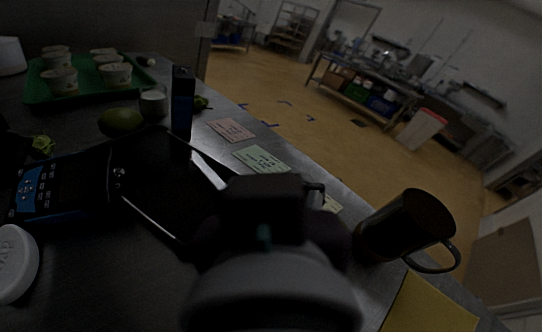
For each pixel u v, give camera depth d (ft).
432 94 11.054
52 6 1.376
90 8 1.646
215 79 9.205
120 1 1.775
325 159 6.595
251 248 0.187
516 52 7.741
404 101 14.082
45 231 0.590
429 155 9.949
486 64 9.224
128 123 0.924
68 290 0.497
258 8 18.027
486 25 8.022
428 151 10.345
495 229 5.737
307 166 1.290
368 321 0.695
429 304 0.796
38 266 0.498
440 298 0.829
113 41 2.166
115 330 0.470
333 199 1.134
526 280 2.793
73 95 1.046
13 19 1.222
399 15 10.955
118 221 0.720
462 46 9.603
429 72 11.852
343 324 0.180
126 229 0.709
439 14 9.359
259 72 11.827
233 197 0.173
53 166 0.588
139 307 0.542
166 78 1.719
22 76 1.211
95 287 0.536
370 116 11.349
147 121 1.192
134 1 1.869
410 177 7.489
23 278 0.422
